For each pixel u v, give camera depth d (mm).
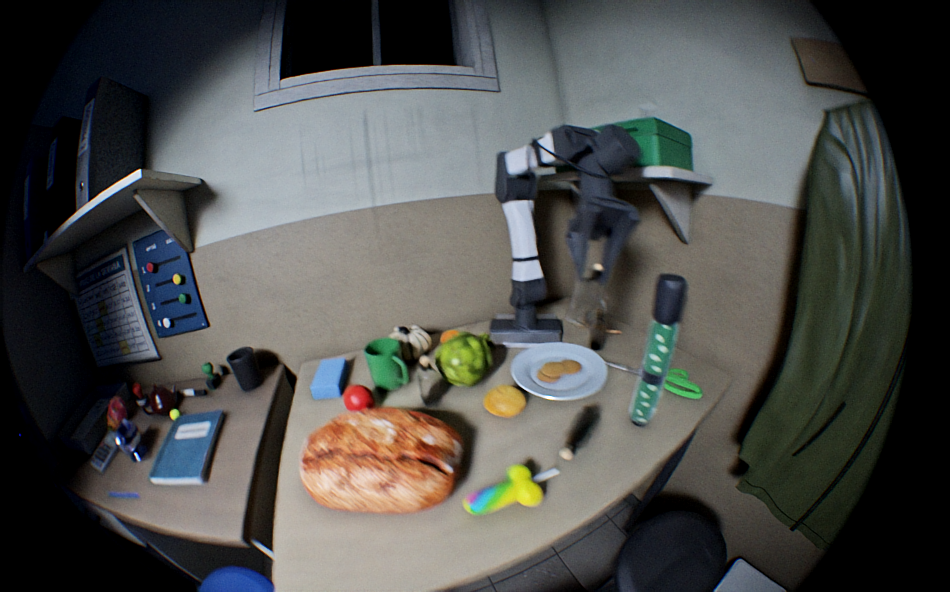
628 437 364
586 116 717
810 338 173
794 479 131
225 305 606
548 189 854
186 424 391
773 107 203
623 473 303
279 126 547
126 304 447
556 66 744
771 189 281
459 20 639
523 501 285
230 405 507
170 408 429
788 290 280
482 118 721
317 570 196
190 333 575
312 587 170
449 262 804
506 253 860
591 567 548
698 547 252
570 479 321
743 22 148
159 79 327
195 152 470
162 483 233
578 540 673
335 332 740
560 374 537
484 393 543
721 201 409
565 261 951
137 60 238
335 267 697
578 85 695
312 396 561
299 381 618
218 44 383
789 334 278
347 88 571
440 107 675
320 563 208
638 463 311
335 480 285
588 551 615
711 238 457
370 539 255
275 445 481
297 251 651
